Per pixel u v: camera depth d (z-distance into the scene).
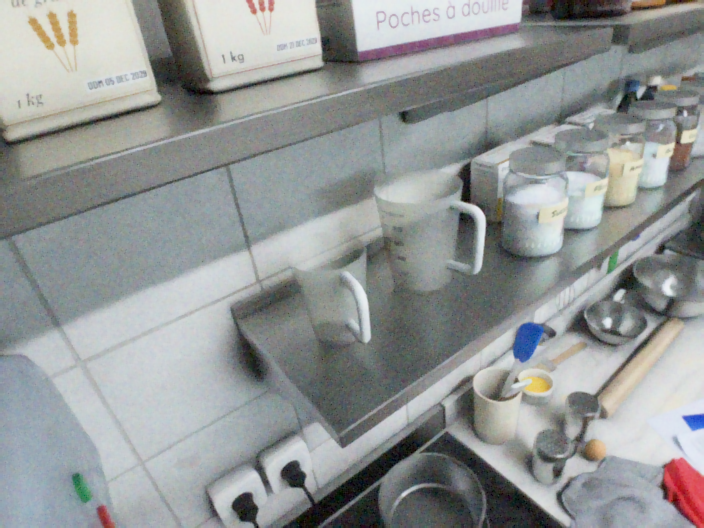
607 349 1.257
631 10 0.582
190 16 0.311
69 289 0.503
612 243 0.700
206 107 0.294
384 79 0.301
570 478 0.948
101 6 0.285
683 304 1.227
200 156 0.244
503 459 1.010
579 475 0.930
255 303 0.654
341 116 0.289
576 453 0.996
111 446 0.604
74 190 0.214
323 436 0.867
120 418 0.598
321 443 0.873
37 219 0.208
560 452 0.944
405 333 0.578
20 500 0.263
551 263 0.673
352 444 0.933
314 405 0.493
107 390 0.573
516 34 0.453
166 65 0.474
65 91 0.287
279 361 0.562
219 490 0.721
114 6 0.291
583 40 0.415
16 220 0.203
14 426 0.314
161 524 0.705
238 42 0.333
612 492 0.854
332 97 0.280
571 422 1.000
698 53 1.292
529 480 0.958
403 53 0.416
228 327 0.650
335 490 0.918
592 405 0.983
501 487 0.852
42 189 0.205
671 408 1.059
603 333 1.221
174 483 0.691
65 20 0.274
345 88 0.287
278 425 0.783
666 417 1.039
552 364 1.224
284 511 0.879
